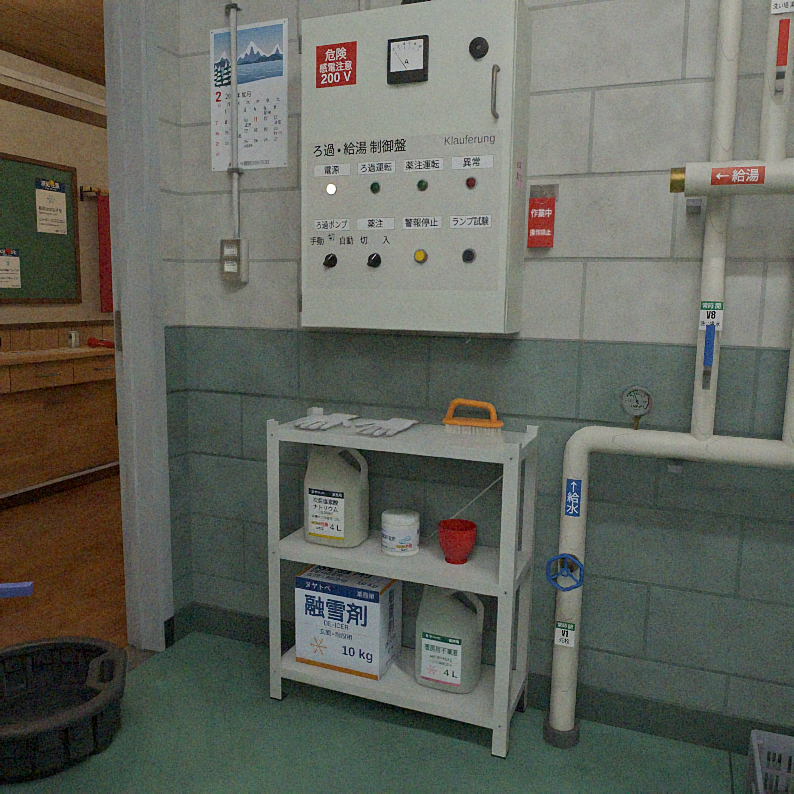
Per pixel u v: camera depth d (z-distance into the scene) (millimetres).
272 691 1952
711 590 1722
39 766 1571
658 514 1746
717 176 1447
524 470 1861
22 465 3613
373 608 1849
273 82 1988
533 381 1822
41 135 3992
